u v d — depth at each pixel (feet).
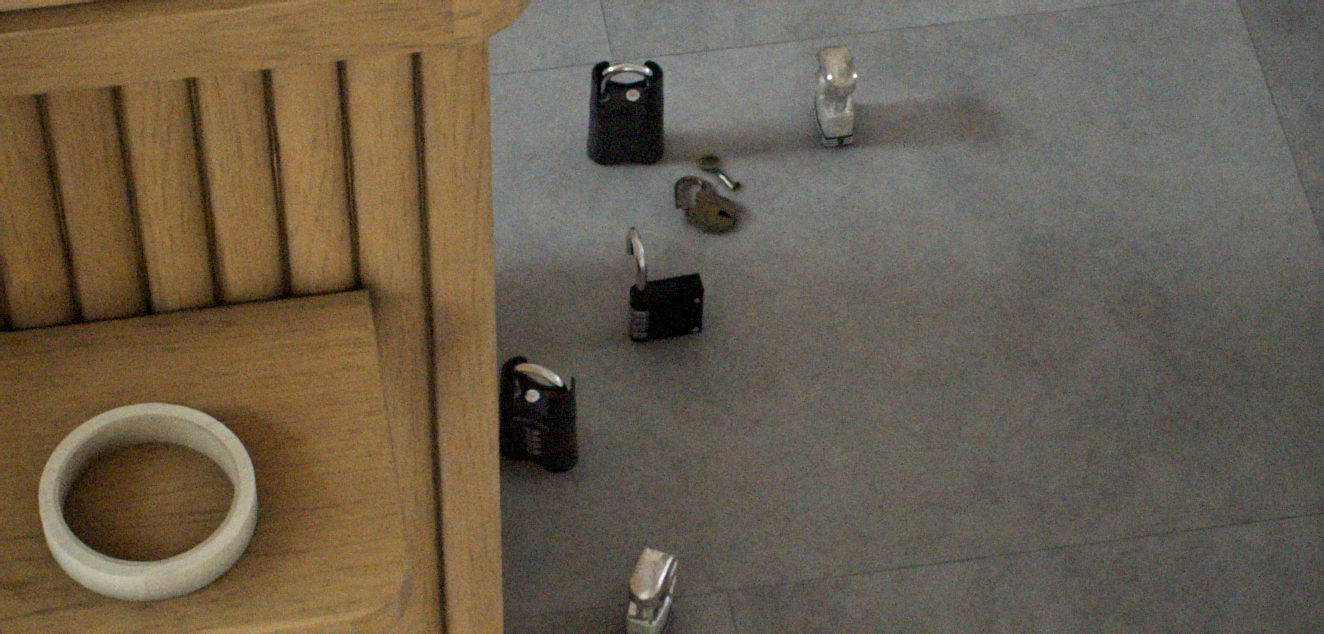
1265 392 8.339
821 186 8.671
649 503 8.124
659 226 8.589
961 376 8.349
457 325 5.785
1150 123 8.808
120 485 5.433
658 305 8.287
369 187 5.483
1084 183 8.693
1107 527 8.111
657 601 7.737
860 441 8.235
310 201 5.481
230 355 5.579
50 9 4.940
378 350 5.810
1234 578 8.038
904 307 8.463
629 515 8.104
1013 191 8.674
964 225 8.610
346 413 5.519
